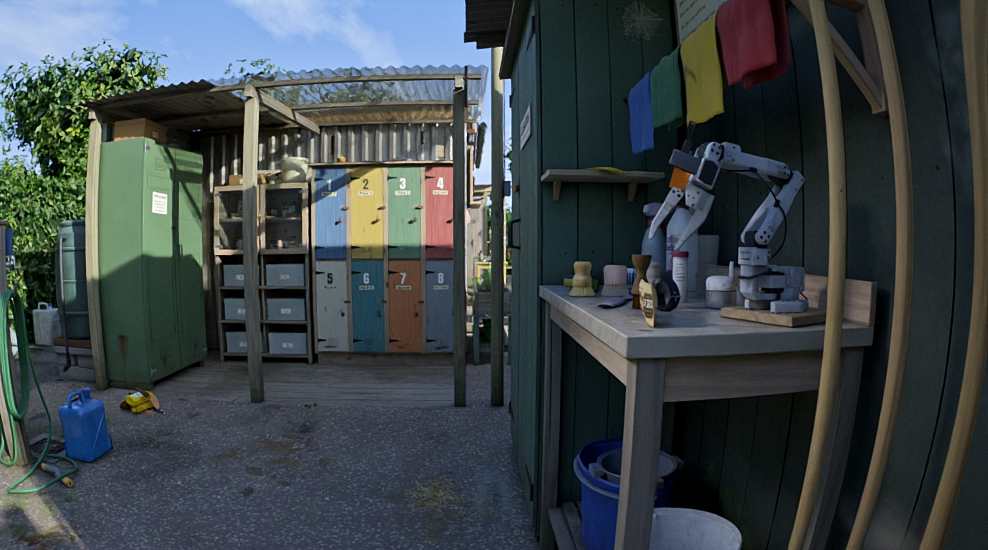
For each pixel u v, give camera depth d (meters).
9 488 1.493
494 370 3.258
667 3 1.553
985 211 0.302
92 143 3.078
